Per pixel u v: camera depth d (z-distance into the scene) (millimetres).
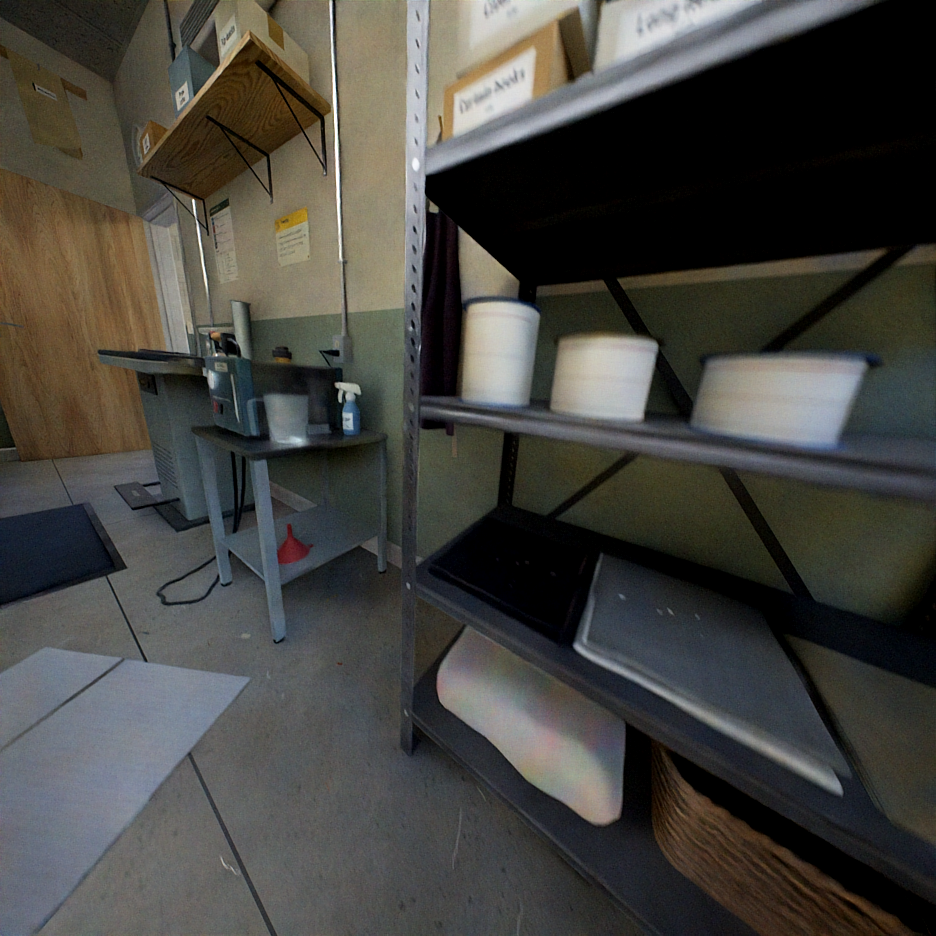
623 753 508
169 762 610
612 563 592
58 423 2201
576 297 737
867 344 502
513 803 500
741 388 277
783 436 260
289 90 998
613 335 331
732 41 221
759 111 291
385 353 1138
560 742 500
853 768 309
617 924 469
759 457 253
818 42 233
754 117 297
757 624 465
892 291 479
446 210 471
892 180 362
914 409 487
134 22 1786
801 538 589
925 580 512
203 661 828
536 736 514
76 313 2177
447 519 1113
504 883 500
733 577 634
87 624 910
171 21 1574
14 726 647
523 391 453
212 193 1660
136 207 2393
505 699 555
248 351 1580
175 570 1173
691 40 232
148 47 1774
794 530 593
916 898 391
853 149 320
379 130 971
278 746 656
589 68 336
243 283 1650
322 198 1177
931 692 395
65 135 2054
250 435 866
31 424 2105
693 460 279
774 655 407
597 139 339
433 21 811
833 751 298
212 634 912
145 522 1492
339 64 1013
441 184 439
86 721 666
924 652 471
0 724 648
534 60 308
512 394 438
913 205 401
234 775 604
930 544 503
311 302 1338
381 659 877
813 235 489
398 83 903
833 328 520
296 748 655
